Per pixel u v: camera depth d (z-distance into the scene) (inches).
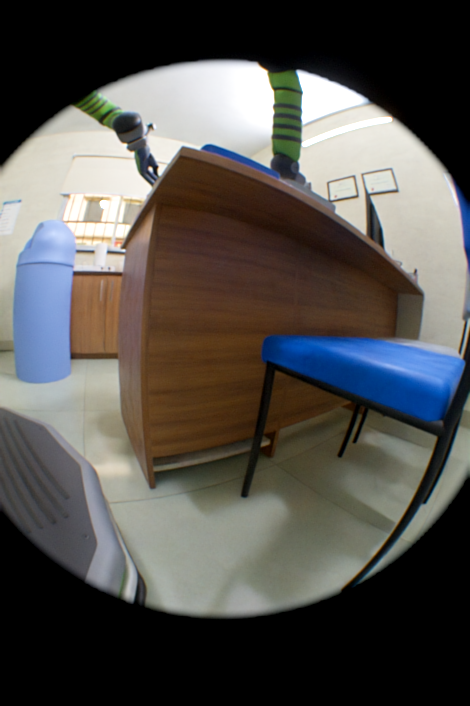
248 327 23.97
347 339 21.21
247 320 23.78
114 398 44.54
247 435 26.38
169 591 7.98
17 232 57.97
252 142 83.88
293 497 21.01
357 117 39.63
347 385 11.66
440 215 30.39
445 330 35.17
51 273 42.11
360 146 45.27
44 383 43.83
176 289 19.71
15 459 7.96
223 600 7.52
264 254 23.63
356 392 11.07
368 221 32.25
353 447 30.69
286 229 22.51
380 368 9.95
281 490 22.45
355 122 41.73
